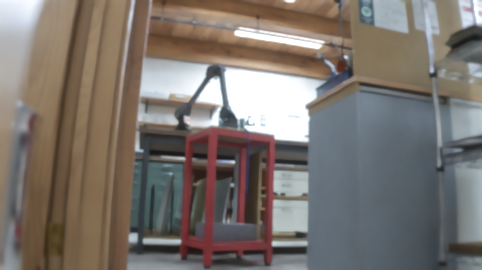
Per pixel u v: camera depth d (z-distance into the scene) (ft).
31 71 3.230
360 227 4.356
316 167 5.613
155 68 17.411
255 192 9.441
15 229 1.860
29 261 2.926
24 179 1.974
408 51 5.048
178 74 17.652
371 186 4.498
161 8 13.367
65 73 3.404
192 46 17.719
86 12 3.595
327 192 5.206
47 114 3.196
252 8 14.329
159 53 17.224
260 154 9.393
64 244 3.118
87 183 3.306
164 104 17.137
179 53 17.482
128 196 4.234
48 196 3.126
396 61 4.952
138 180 13.995
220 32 16.953
